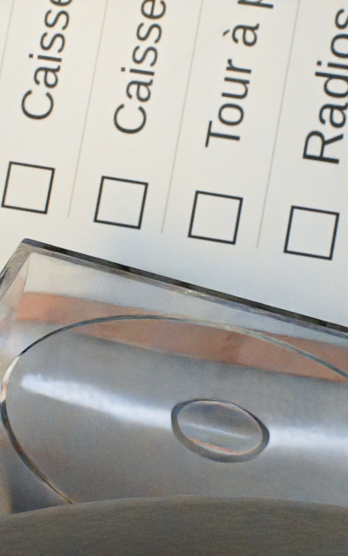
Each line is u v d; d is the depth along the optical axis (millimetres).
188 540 52
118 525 53
